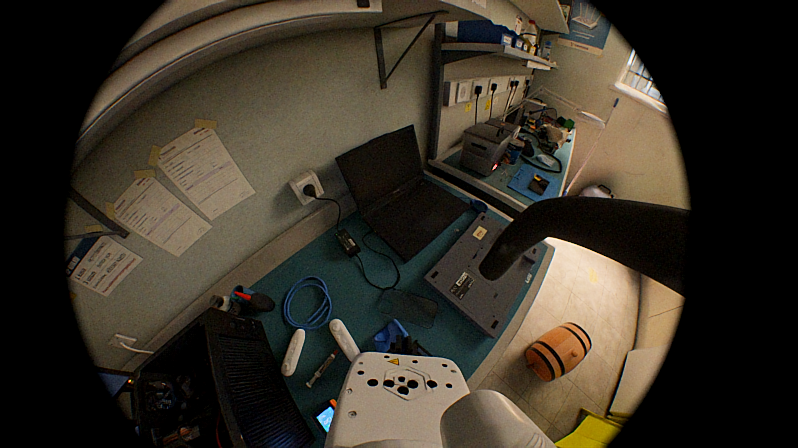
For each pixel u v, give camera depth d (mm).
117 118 98
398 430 61
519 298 375
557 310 930
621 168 857
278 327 420
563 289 1004
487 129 599
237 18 79
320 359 362
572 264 1098
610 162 931
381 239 560
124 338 235
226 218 382
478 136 574
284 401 290
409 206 599
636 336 555
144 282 268
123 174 160
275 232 520
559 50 754
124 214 186
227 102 244
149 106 146
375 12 144
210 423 189
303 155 437
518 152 643
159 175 219
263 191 418
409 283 457
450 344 347
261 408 216
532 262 406
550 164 677
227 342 270
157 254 277
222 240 403
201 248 366
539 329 895
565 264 1117
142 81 60
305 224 561
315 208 578
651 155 554
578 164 1230
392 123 564
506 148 623
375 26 298
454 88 545
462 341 346
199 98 204
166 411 180
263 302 408
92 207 123
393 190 622
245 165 348
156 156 198
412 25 318
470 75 590
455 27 417
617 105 635
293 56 265
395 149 556
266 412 228
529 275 405
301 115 366
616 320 709
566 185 1458
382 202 616
